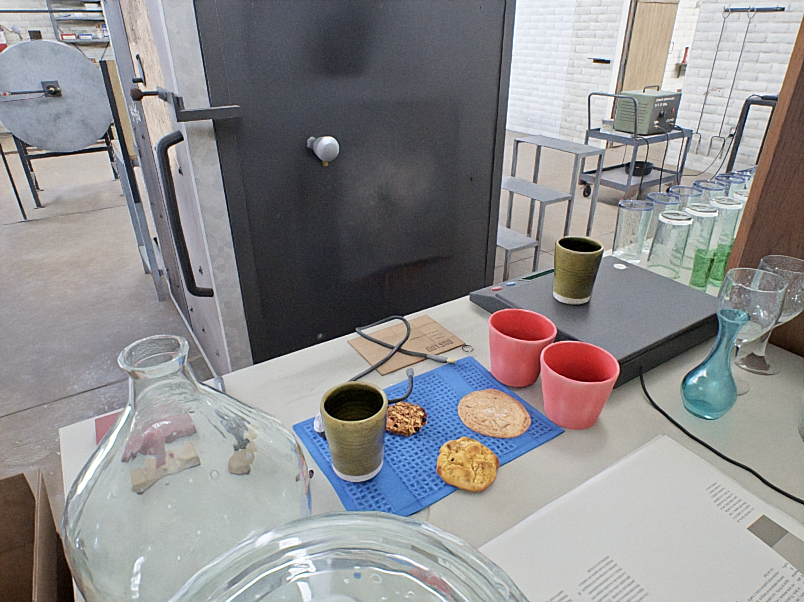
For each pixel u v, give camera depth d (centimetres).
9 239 399.3
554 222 425.6
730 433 75.1
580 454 71.7
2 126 798.9
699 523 60.3
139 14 155.1
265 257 167.7
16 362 253.1
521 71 742.9
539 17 692.9
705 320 91.6
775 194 88.8
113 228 419.2
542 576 54.7
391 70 165.9
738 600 52.1
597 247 93.9
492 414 77.5
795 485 66.6
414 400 81.7
